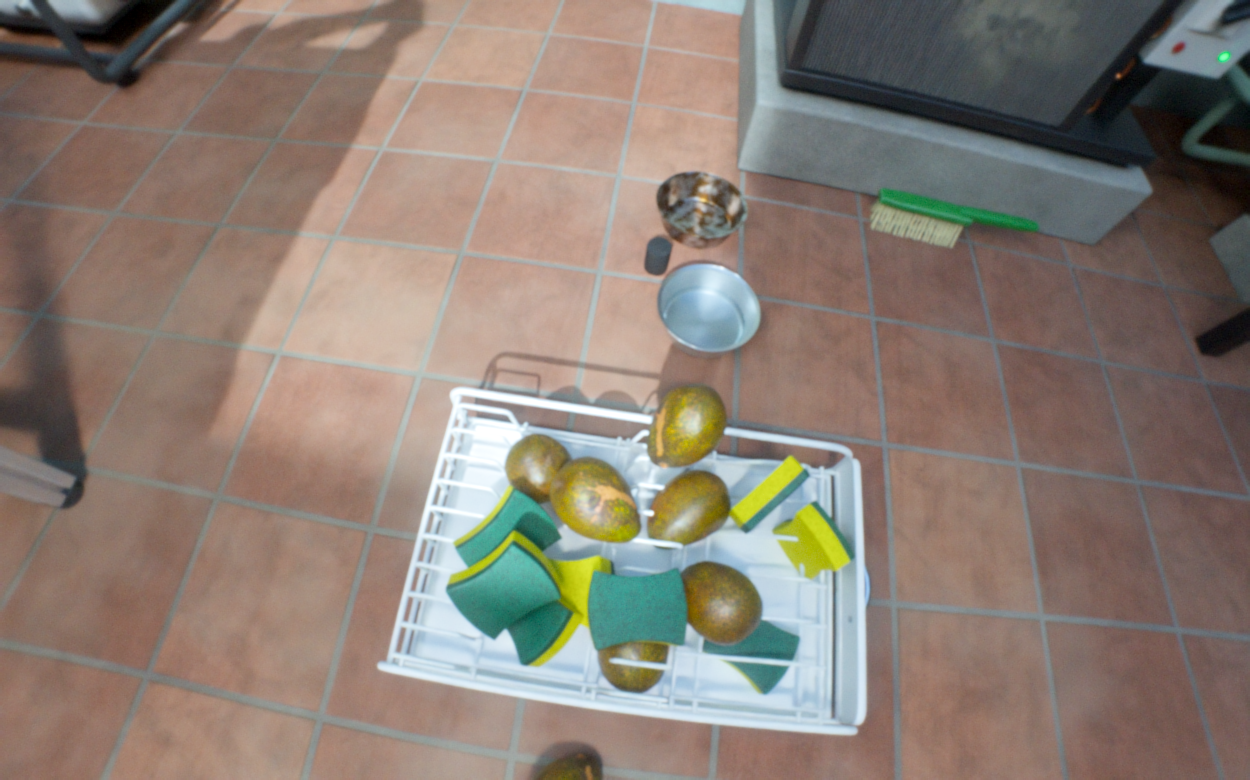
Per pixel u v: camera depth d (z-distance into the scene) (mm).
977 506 696
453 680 472
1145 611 645
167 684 528
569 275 810
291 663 551
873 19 711
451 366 729
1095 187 839
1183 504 720
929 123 838
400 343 738
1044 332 842
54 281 741
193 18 1070
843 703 533
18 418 641
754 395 745
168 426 656
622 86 1029
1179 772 561
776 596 607
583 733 549
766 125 853
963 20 690
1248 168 1137
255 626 563
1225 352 838
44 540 578
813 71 795
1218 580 671
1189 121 1202
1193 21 650
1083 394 793
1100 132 810
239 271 773
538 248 829
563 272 812
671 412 537
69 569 567
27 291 729
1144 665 614
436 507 555
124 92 945
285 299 756
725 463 644
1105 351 837
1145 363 834
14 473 528
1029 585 652
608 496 523
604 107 994
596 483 523
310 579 593
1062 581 657
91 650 533
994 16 682
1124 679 605
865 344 798
